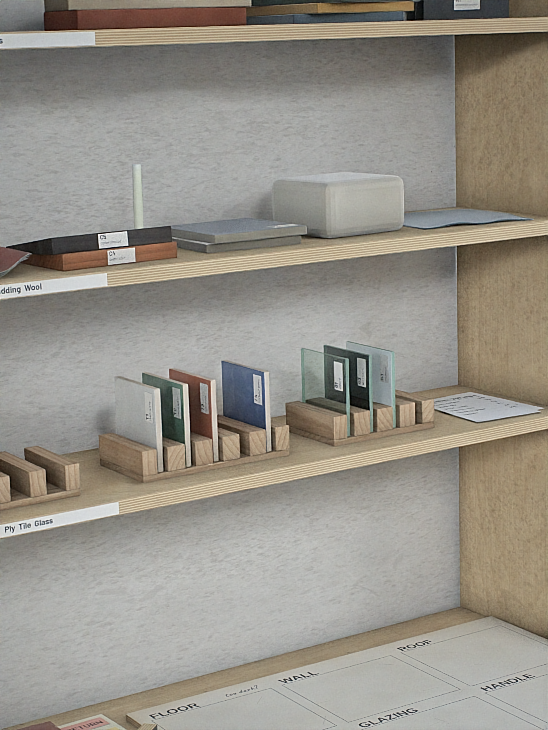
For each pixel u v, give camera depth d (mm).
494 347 2368
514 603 2405
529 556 2363
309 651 2350
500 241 2327
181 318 2192
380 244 2040
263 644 2341
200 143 2170
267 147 2227
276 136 2232
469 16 2155
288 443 2063
